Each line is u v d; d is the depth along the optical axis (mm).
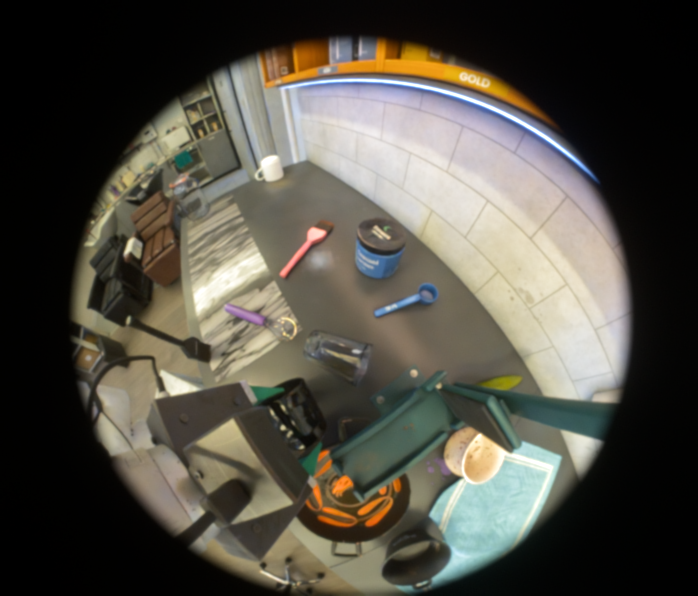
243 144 1283
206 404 106
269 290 385
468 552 141
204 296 380
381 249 313
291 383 258
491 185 213
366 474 173
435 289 358
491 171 196
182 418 81
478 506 206
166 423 69
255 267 410
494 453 210
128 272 1054
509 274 279
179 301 1401
